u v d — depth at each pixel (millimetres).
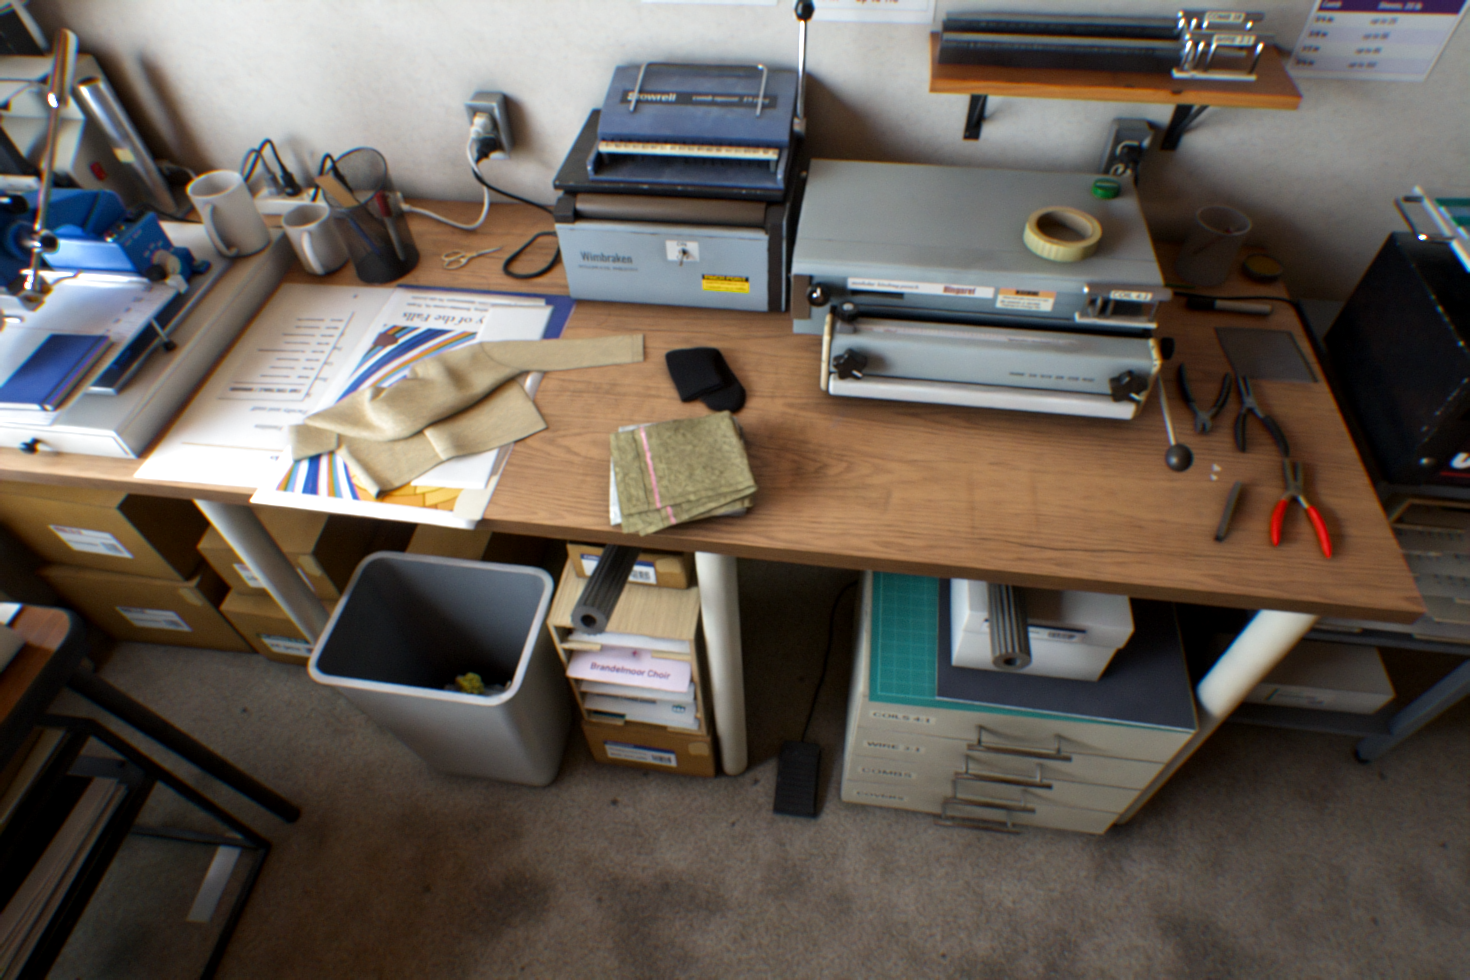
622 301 1390
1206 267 1366
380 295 1440
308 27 1411
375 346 1351
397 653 1712
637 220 1303
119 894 1693
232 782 1585
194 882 1704
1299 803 1738
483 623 1717
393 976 1584
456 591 1647
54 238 1116
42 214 1115
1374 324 1203
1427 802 1730
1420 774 1768
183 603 1880
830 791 1789
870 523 1093
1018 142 1387
